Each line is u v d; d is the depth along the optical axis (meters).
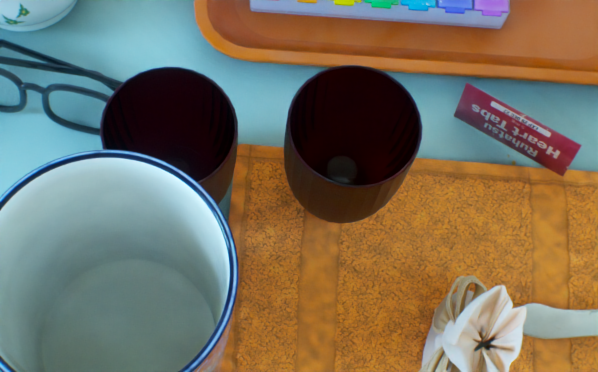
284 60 0.710
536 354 0.667
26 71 0.717
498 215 0.699
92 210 0.576
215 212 0.512
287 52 0.712
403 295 0.674
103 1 0.741
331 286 0.673
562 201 0.706
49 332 0.643
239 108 0.719
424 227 0.692
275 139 0.712
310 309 0.666
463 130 0.725
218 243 0.528
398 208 0.696
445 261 0.685
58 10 0.697
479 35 0.749
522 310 0.578
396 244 0.686
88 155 0.518
